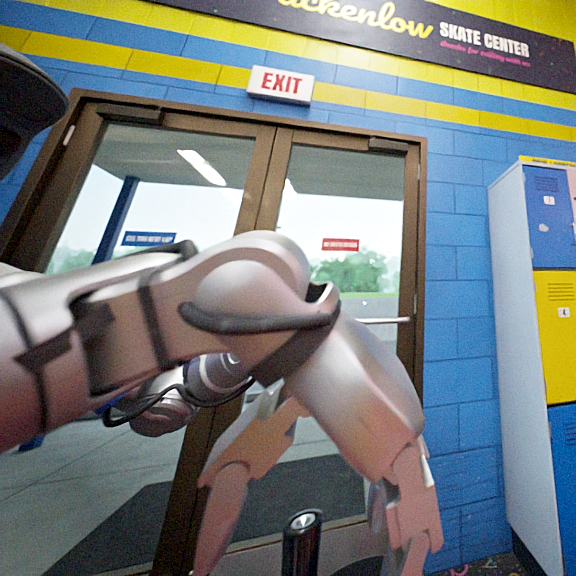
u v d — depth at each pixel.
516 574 1.341
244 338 0.148
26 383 0.107
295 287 0.163
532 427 1.370
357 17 2.246
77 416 0.124
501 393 1.665
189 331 0.145
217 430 1.317
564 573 1.124
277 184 1.731
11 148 0.290
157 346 0.136
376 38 2.235
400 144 2.002
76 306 0.128
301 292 0.166
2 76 0.260
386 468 0.158
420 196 1.939
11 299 0.115
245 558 1.218
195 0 1.894
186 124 1.688
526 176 1.692
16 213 1.322
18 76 0.267
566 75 2.770
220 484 0.156
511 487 1.487
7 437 0.106
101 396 0.128
